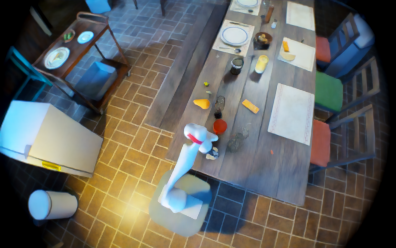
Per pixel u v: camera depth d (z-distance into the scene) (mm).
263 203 1632
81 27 1690
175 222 1339
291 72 1342
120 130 2015
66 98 2245
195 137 741
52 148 1247
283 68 1361
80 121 2087
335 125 1368
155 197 1424
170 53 2489
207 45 1914
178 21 2787
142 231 1569
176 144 1133
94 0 2768
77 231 1566
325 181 1678
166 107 1606
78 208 1662
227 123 1181
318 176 1705
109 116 2099
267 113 1201
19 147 1060
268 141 1117
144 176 1787
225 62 1405
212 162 1076
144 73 2354
